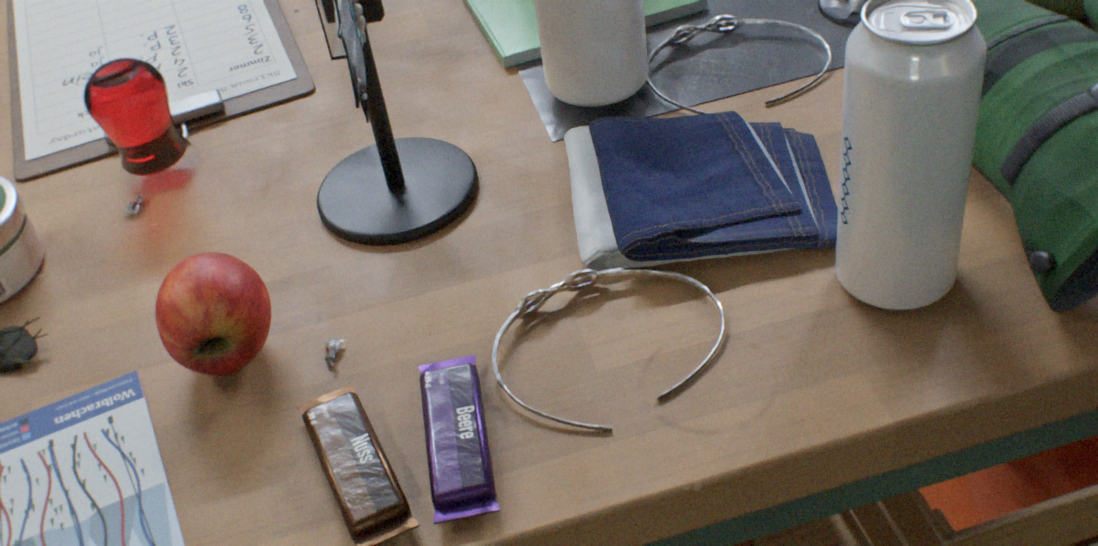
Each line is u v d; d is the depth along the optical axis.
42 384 0.707
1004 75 0.687
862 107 0.586
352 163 0.824
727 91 0.844
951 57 0.557
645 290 0.701
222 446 0.651
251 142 0.875
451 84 0.900
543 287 0.715
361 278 0.743
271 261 0.767
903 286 0.643
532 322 0.693
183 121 0.896
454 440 0.614
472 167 0.802
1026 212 0.652
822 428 0.607
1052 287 0.626
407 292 0.727
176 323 0.648
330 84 0.922
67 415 0.682
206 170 0.855
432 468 0.603
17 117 0.939
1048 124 0.650
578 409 0.638
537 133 0.837
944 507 1.198
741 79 0.853
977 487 1.233
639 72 0.832
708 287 0.697
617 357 0.663
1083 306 0.648
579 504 0.591
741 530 0.729
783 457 0.598
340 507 0.594
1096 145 0.629
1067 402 0.628
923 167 0.591
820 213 0.723
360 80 0.638
